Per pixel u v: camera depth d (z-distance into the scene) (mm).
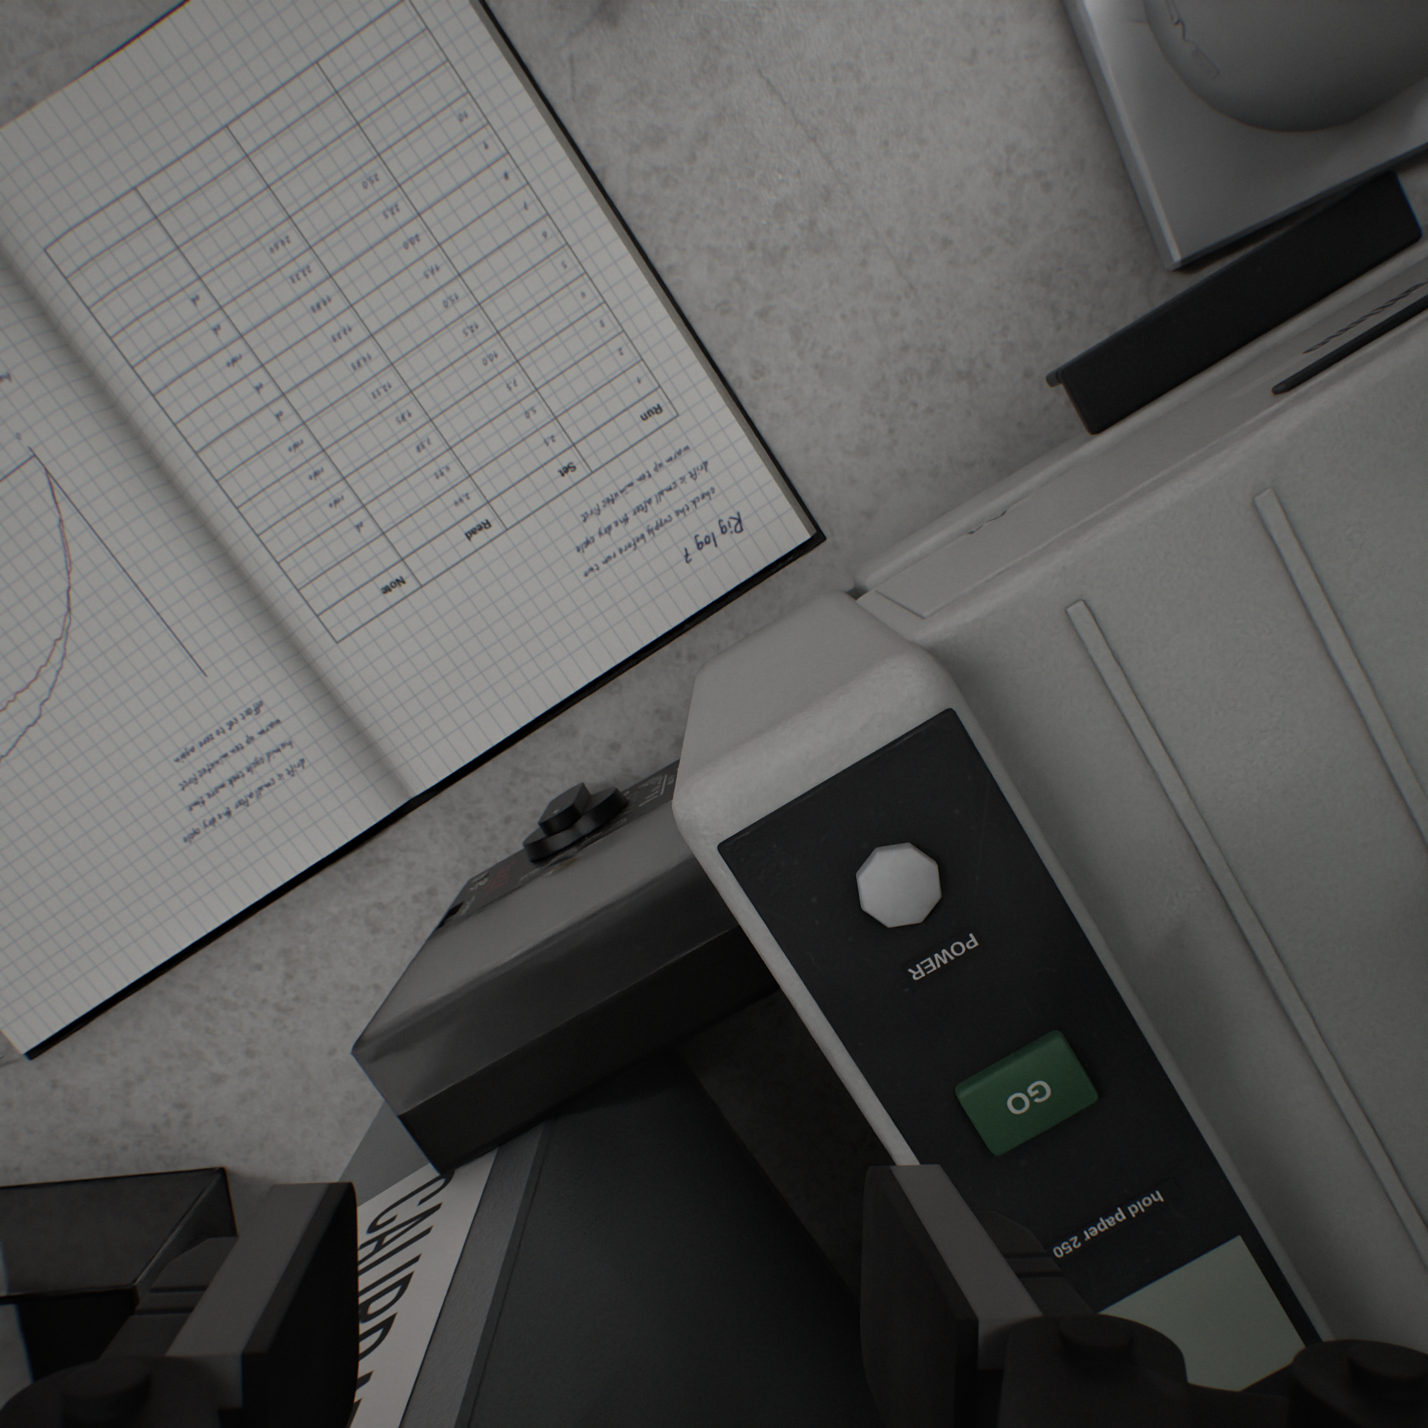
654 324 410
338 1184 130
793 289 416
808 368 422
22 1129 465
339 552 417
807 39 401
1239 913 278
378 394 410
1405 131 403
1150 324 375
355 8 386
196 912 442
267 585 421
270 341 404
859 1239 492
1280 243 372
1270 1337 272
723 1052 472
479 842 451
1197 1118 265
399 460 415
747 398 423
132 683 422
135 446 413
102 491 407
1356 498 262
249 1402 98
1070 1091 255
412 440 414
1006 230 416
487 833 450
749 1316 379
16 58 391
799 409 424
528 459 417
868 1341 140
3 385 399
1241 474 259
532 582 425
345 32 387
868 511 433
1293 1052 288
